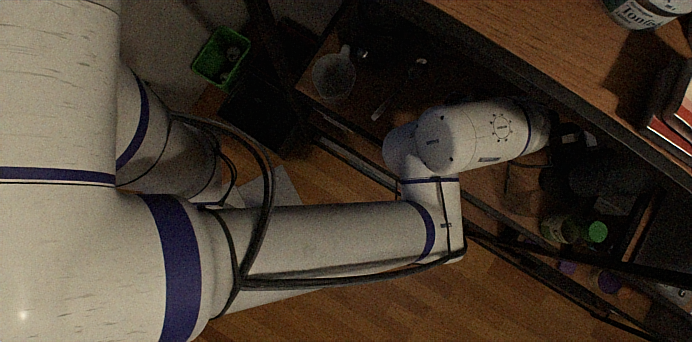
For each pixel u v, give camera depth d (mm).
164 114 428
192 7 1350
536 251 1026
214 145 826
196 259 277
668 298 729
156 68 1364
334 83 941
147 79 1352
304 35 1701
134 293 240
